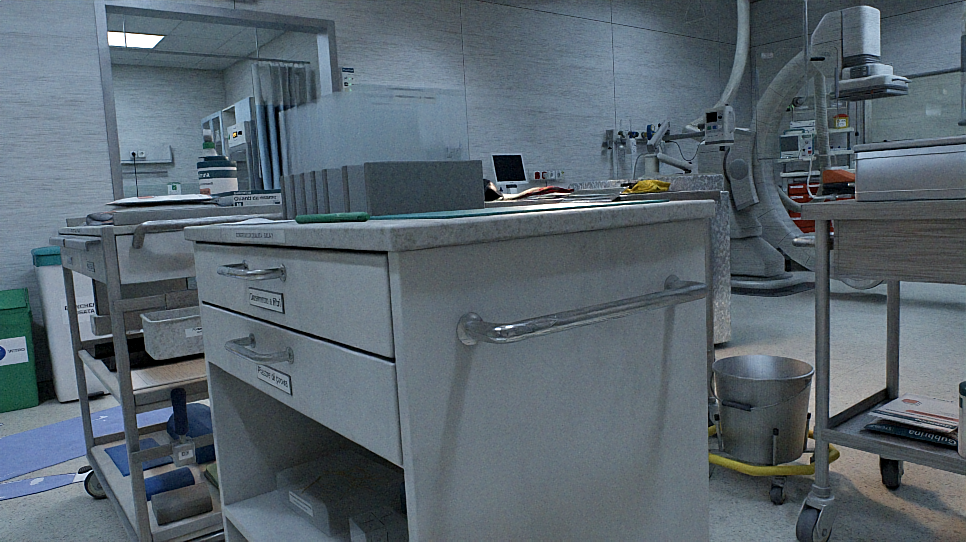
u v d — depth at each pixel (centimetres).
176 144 806.9
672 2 684.9
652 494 79.2
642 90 662.5
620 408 74.8
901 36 651.5
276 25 441.9
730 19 749.9
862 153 149.0
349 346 67.1
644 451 77.8
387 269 58.0
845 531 172.7
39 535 195.7
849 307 471.4
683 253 80.4
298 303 74.0
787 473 187.4
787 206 579.9
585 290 70.3
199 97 820.3
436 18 511.1
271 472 114.9
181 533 156.1
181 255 153.0
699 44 716.4
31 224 359.0
